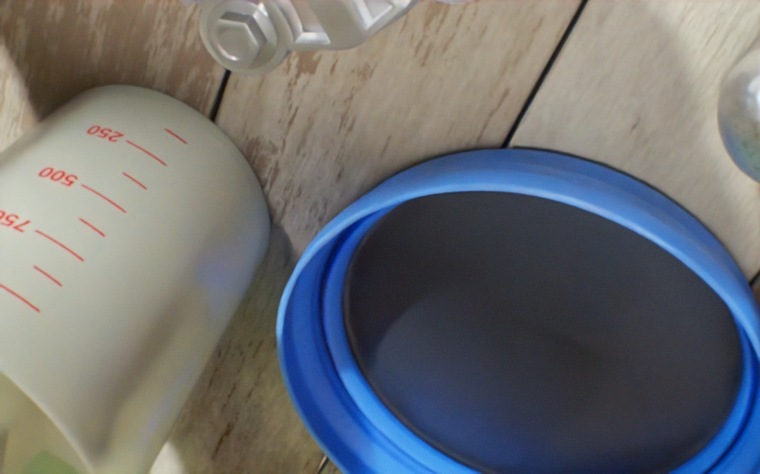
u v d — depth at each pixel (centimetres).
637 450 44.2
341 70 39.2
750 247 37.7
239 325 48.0
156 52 41.3
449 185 36.2
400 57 38.1
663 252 38.7
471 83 37.8
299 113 40.8
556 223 39.4
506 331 42.5
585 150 37.8
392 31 37.6
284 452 51.8
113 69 42.4
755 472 39.2
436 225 41.2
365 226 41.1
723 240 37.9
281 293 46.1
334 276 43.0
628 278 39.6
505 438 46.1
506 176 35.8
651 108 36.1
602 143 37.4
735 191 36.7
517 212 39.7
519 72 36.9
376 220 41.2
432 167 38.9
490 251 40.9
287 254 44.8
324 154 41.4
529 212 39.5
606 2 34.5
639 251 38.9
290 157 42.0
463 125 38.8
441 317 43.3
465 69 37.5
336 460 45.6
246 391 50.2
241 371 49.6
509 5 35.7
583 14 35.1
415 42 37.6
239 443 52.5
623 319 40.6
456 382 45.1
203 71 41.1
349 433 46.6
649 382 41.9
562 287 40.6
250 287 46.5
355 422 46.8
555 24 35.5
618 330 40.9
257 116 41.4
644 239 38.6
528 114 37.8
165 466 55.5
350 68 39.0
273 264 45.3
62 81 43.6
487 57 37.0
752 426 40.4
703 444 42.9
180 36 40.5
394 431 47.1
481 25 36.4
